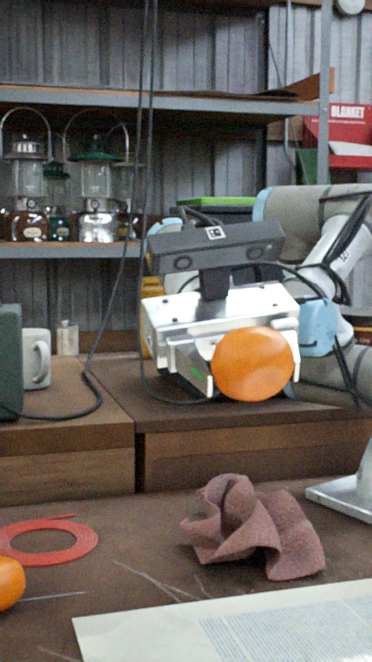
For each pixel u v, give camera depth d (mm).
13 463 1070
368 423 1219
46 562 870
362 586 818
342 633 723
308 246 988
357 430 1215
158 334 685
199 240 690
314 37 3419
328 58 2761
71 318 3284
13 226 2644
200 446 1146
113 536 951
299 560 865
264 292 737
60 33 3121
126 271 3320
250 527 847
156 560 883
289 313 712
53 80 3142
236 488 935
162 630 727
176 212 1292
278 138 3392
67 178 2989
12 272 3189
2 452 1064
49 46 3134
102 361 1598
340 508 1029
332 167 3233
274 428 1175
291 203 972
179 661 676
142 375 1309
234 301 723
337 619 749
